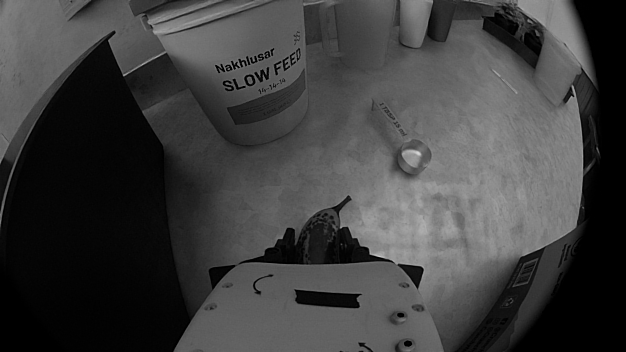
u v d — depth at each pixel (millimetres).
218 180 245
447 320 84
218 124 251
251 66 176
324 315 50
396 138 241
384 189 202
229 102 205
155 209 192
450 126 234
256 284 75
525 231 95
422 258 142
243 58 167
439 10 333
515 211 121
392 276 70
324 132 268
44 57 187
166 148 297
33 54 159
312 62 384
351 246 126
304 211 203
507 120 209
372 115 273
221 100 205
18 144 143
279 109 232
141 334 61
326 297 61
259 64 178
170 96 399
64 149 80
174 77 372
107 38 145
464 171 186
